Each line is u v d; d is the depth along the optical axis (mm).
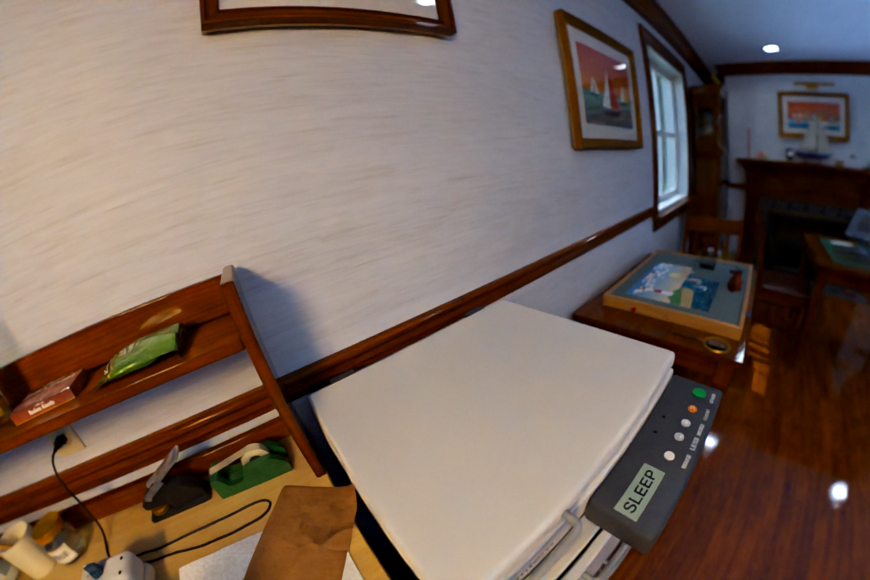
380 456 406
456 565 249
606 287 1449
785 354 1462
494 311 782
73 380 264
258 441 542
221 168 451
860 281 874
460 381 544
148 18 288
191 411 487
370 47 550
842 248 1154
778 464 875
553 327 660
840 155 1558
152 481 383
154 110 353
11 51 148
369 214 646
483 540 272
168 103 364
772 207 2382
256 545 345
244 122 454
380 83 586
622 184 1371
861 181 1423
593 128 1079
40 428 197
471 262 853
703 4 1152
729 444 1097
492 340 656
